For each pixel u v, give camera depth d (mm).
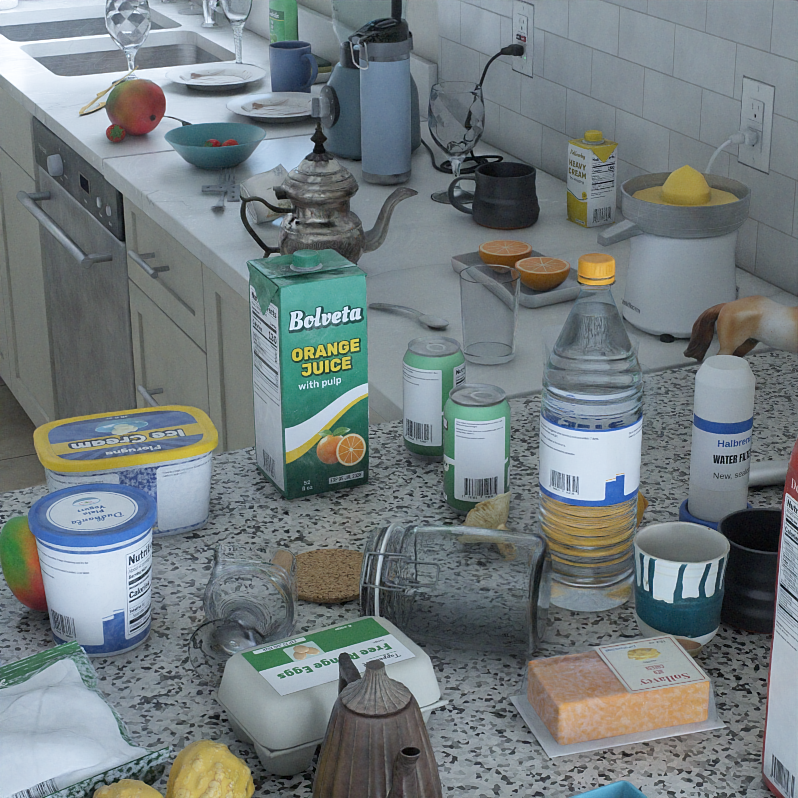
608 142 2710
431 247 2648
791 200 2413
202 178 3002
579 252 2621
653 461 1937
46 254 3770
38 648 1586
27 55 3921
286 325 1787
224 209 2836
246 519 1817
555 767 1411
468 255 2557
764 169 2455
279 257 1854
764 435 1998
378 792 1273
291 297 1779
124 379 3350
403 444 1984
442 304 2419
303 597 1657
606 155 2700
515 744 1441
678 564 1507
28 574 1609
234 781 1310
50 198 3654
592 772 1405
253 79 3594
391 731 1269
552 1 2906
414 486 1885
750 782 1391
